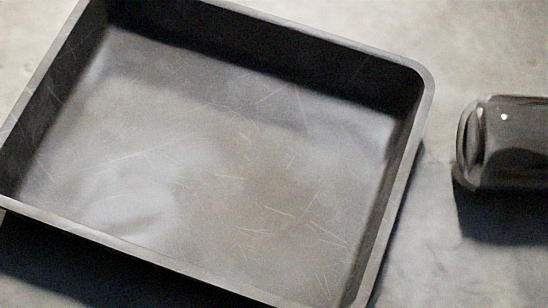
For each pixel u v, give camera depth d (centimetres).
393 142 75.2
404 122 75.8
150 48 78.6
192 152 73.6
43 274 67.7
